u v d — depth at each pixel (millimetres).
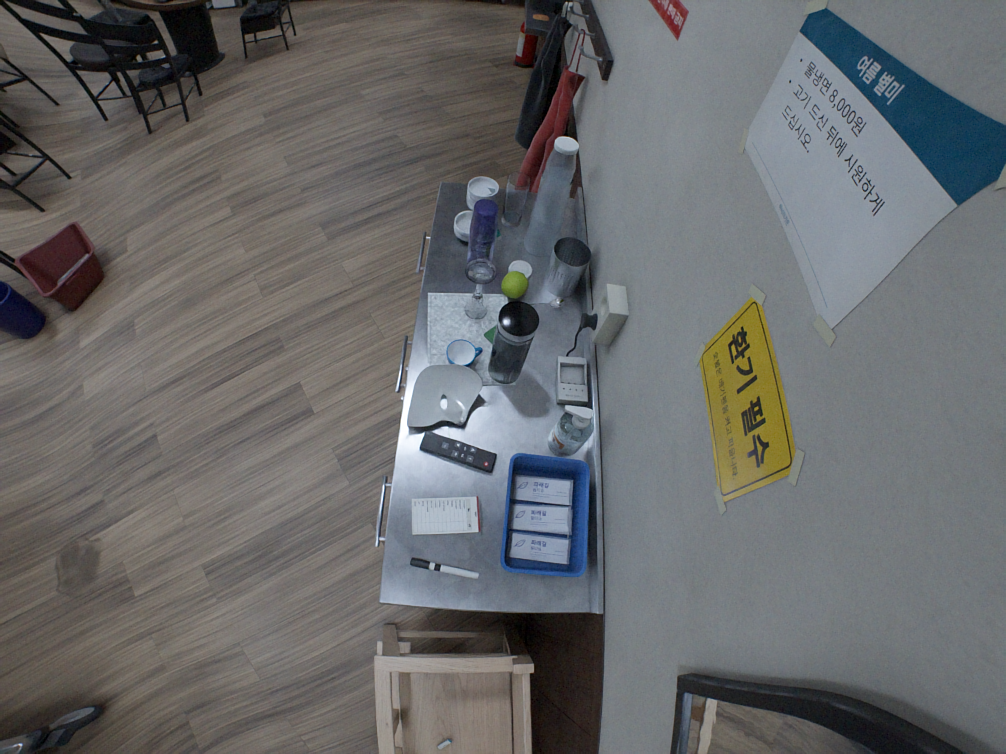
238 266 2180
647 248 811
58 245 1871
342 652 1473
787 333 412
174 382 1845
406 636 1393
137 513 1540
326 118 2832
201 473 1688
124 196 2335
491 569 878
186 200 2358
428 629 1566
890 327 271
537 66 1812
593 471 963
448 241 1248
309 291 2165
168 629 1343
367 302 2179
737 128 503
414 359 1069
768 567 390
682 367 643
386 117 2892
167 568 1469
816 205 363
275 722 1269
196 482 1667
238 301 2086
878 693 212
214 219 2308
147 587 1402
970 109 198
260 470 1743
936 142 213
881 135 258
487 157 2796
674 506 617
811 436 362
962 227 199
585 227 1277
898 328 262
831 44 297
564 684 991
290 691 1354
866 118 272
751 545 426
